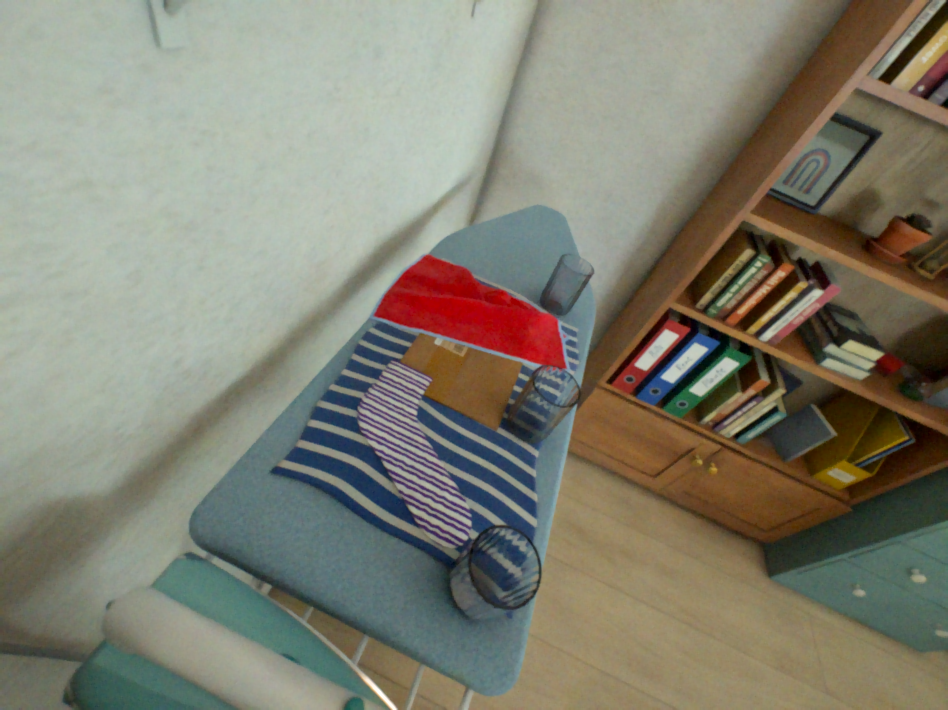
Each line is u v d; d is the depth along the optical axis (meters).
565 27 1.038
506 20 0.851
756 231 1.166
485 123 1.057
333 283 0.642
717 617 1.385
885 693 1.374
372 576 0.398
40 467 0.311
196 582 0.314
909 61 0.705
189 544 0.584
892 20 0.671
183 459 0.479
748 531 1.548
